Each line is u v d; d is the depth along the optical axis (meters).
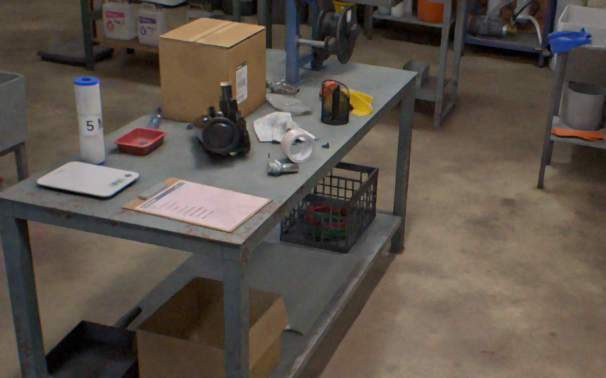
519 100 6.410
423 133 5.550
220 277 3.303
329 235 3.557
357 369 3.177
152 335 2.486
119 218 2.215
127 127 2.792
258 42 2.986
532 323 3.590
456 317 3.572
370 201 3.789
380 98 3.332
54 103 5.368
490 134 5.662
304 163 2.669
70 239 3.838
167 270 3.680
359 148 5.197
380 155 5.128
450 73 6.881
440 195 4.685
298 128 2.928
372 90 3.414
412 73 3.688
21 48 6.334
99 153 2.484
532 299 3.769
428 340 3.397
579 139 4.782
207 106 2.845
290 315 3.095
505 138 5.621
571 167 5.266
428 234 4.242
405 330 3.445
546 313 3.674
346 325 3.435
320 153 2.757
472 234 4.291
